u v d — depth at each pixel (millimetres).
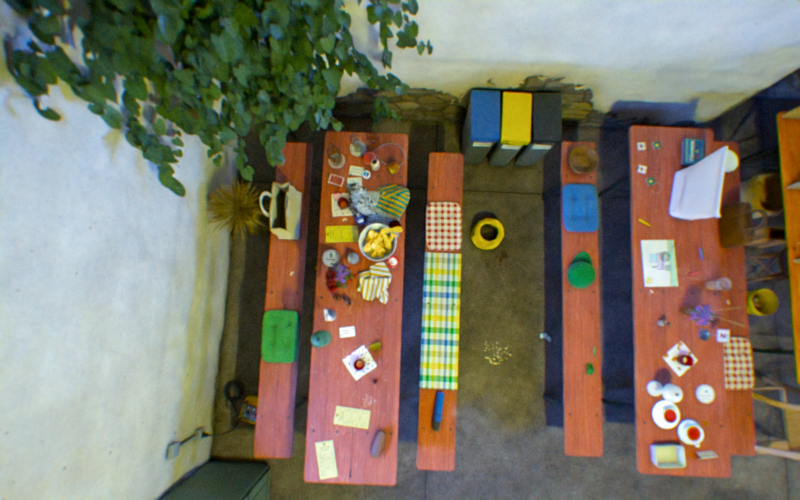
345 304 2633
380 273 2640
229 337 3360
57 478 1751
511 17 2338
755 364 3353
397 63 2814
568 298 2934
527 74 2875
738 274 2962
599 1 2196
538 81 2953
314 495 3208
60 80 1677
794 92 3619
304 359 3340
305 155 3060
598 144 3586
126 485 2209
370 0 1917
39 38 1460
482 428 3278
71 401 1808
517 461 3248
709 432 2544
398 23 2052
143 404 2328
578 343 2894
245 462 3228
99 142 1905
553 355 3354
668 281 2661
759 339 3379
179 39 1654
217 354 3259
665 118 3391
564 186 3022
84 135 1814
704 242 2696
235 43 1728
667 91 3011
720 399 2569
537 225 3491
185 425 2800
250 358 3339
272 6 1655
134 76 1799
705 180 2517
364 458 2514
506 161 3422
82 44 1634
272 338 2864
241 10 1672
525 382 3326
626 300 3414
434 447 2801
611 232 3487
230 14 1632
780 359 3359
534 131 2988
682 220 2714
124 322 2131
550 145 3075
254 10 1775
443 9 2301
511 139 2979
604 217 3503
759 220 3506
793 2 2149
